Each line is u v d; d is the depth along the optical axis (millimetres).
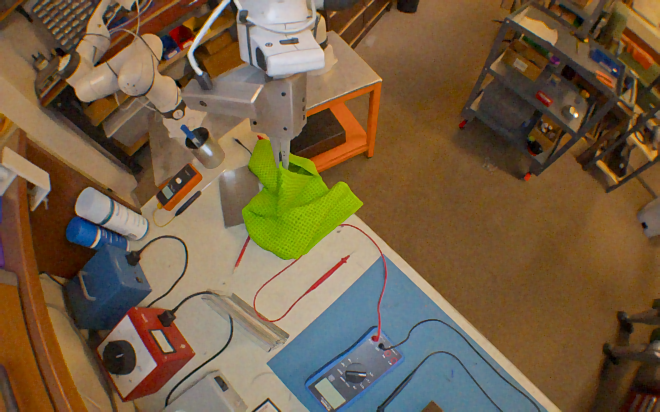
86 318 411
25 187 236
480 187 1444
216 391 404
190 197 625
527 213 1364
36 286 179
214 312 517
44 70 864
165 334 438
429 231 1369
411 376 441
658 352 648
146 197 1564
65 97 964
